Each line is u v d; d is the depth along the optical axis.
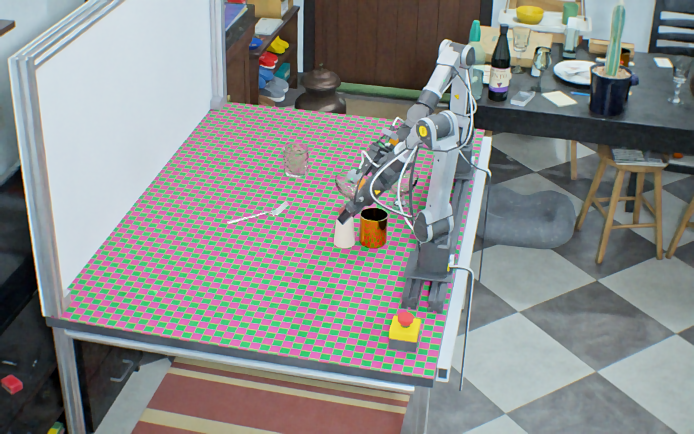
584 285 4.087
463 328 3.814
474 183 3.229
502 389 3.498
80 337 2.559
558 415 3.377
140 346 2.527
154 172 3.208
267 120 3.622
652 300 3.993
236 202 3.086
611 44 3.689
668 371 3.590
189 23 3.365
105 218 2.860
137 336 2.500
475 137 3.527
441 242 2.639
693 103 3.894
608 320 3.869
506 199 4.577
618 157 4.072
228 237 2.903
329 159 3.355
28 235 2.923
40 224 2.421
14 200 2.816
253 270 2.752
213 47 3.628
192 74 3.459
